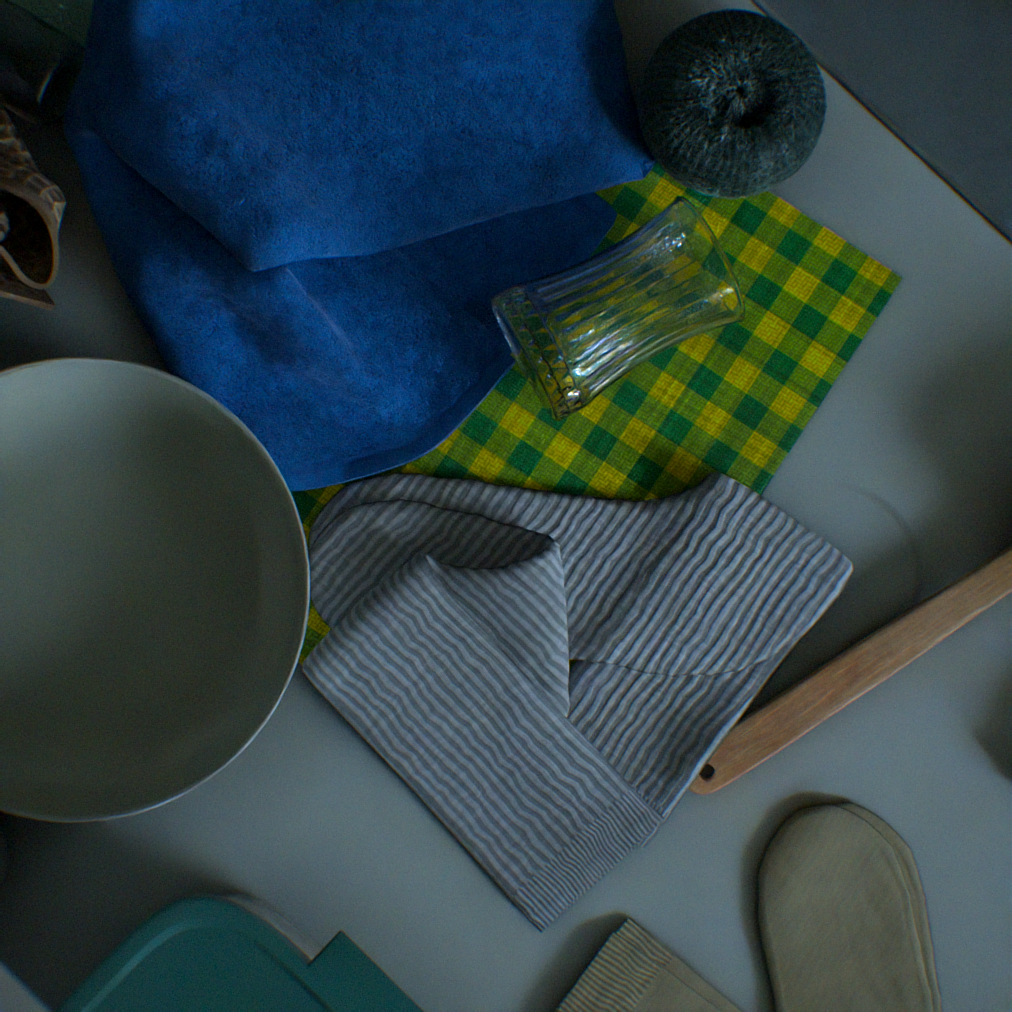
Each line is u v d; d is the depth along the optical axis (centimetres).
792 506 77.4
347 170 75.0
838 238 78.0
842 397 77.8
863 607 77.1
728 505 75.9
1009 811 76.6
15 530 76.7
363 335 76.8
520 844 75.8
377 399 76.3
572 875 75.7
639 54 78.8
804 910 75.8
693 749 75.4
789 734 75.7
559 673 75.0
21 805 73.1
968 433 77.7
